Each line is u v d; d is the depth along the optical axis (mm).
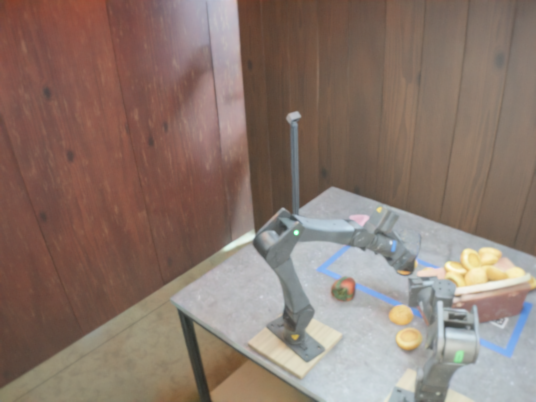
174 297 1497
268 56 2426
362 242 1175
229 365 2257
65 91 1937
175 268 2855
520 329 1258
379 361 1213
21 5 1654
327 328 1316
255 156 2863
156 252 2688
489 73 1659
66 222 2158
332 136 2365
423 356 1214
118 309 2594
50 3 1742
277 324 1322
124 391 2125
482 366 1158
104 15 1949
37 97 1846
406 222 1811
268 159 2790
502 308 1273
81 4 1847
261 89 2572
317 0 2058
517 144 1700
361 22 1953
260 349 1260
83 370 2243
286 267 1089
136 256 2577
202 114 2612
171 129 2478
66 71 1908
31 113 1849
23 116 1825
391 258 1262
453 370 872
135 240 2535
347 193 2043
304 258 1647
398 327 1320
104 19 1957
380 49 1950
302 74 2321
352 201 1980
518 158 1720
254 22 2384
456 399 1058
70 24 1844
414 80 1905
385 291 1464
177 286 2825
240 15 2429
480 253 1342
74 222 2194
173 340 2424
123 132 2248
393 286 1482
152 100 2318
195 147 2656
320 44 2160
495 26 1561
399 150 2117
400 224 1801
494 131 1747
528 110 1611
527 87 1577
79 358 2317
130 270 2575
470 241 1668
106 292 2487
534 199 1740
